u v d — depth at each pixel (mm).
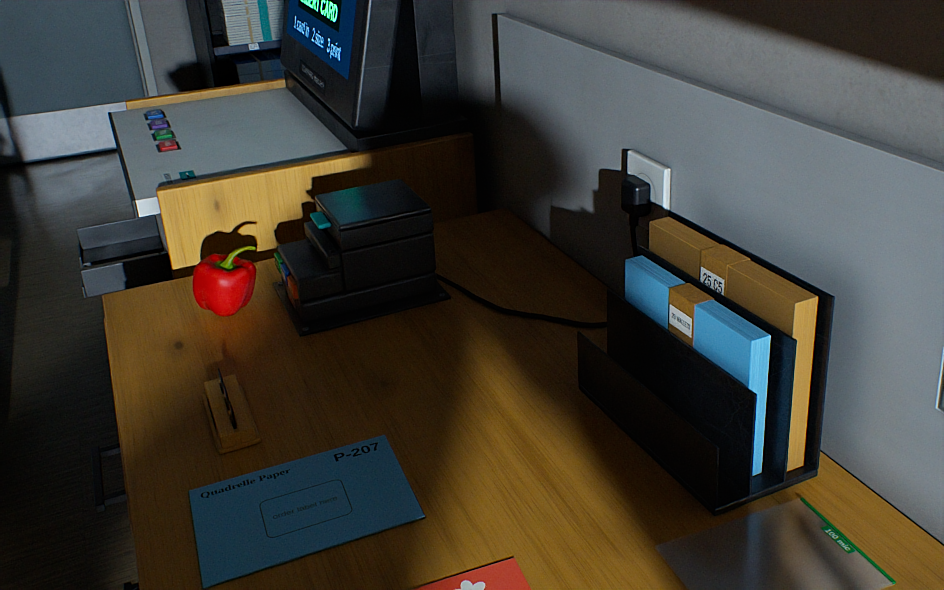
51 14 4814
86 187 4629
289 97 1946
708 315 879
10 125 4910
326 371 1122
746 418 843
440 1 1558
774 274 875
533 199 1455
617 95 1157
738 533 835
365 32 1488
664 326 953
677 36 1045
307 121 1779
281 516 886
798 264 908
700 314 891
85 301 3487
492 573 806
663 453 913
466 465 942
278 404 1064
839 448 909
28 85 4881
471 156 1610
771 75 915
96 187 4621
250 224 1495
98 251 1788
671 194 1088
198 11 4506
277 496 913
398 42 1656
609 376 980
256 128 1754
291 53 1902
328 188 1526
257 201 1487
